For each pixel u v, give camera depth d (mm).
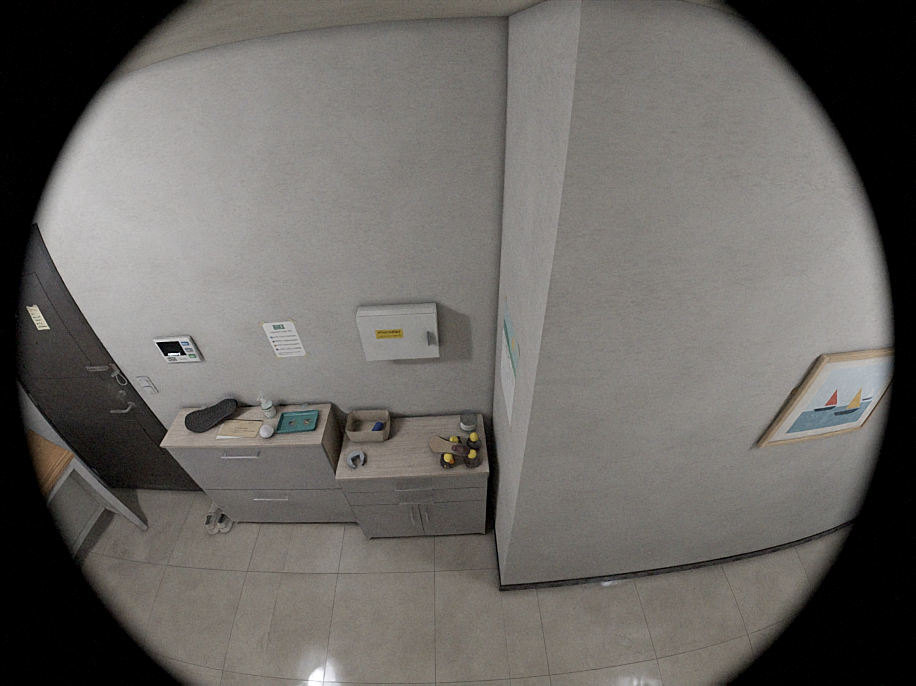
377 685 1773
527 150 934
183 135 1170
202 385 1941
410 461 1923
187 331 1708
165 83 1055
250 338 1751
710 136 616
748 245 757
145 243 1412
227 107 1130
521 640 1930
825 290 837
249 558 2299
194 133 1170
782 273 804
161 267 1486
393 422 2120
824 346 964
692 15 491
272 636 1947
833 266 792
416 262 1532
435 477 1900
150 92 1064
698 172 658
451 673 1817
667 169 656
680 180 669
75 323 1640
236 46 1016
